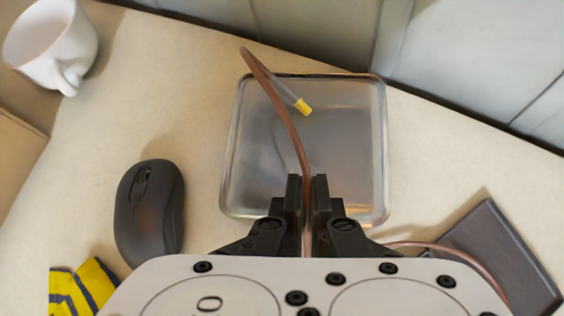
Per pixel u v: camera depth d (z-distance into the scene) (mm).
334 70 304
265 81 145
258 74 146
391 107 283
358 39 285
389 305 63
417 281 71
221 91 310
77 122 322
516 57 209
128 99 322
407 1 215
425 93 307
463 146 261
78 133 316
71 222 279
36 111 338
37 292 257
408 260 81
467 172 252
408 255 235
